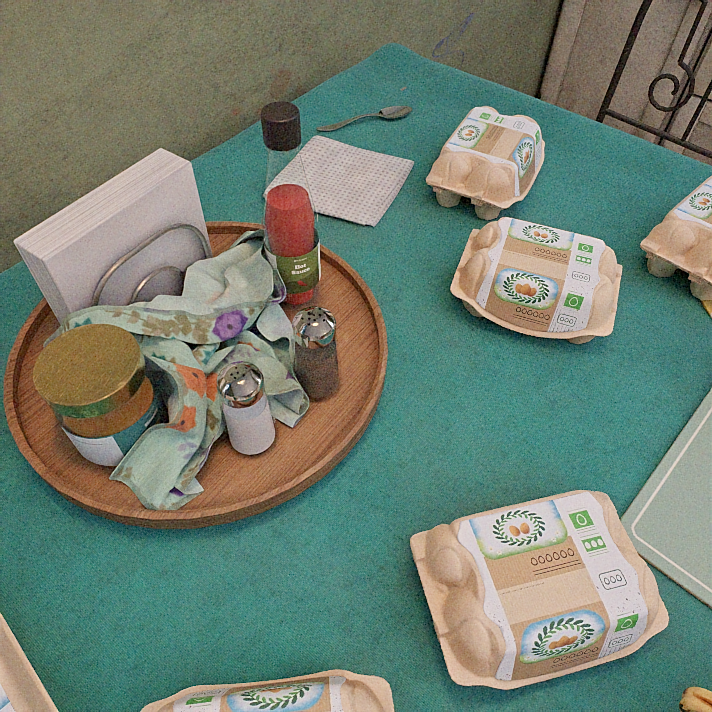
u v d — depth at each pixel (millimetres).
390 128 812
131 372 403
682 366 567
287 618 425
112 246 467
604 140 783
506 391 547
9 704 329
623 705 394
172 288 550
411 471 497
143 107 823
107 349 415
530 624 358
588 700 395
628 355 575
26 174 741
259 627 421
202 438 457
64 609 427
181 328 486
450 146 665
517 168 650
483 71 1569
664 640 418
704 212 597
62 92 724
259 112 1003
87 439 419
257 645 414
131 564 447
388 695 363
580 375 559
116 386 396
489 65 1578
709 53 1554
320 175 736
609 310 543
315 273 538
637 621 369
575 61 1793
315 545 458
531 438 517
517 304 553
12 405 485
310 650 412
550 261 553
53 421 489
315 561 450
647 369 565
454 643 375
